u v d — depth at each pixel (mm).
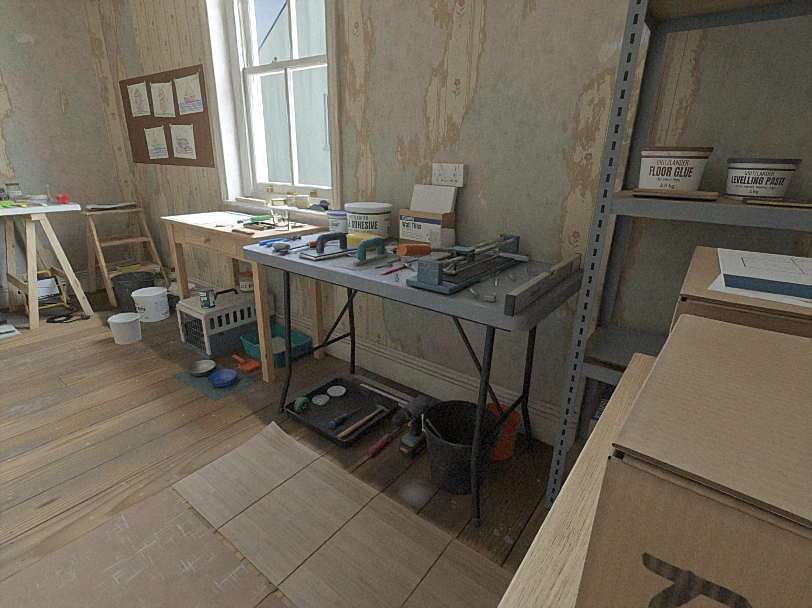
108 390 2098
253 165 2736
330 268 1418
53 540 1289
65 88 3151
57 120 3154
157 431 1800
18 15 2874
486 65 1545
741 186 1055
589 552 290
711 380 338
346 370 2342
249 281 2641
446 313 1233
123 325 2557
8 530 1319
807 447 261
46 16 2985
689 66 1200
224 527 1342
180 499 1451
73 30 3117
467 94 1616
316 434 1802
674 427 278
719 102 1180
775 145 1134
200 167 2896
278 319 2748
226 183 2732
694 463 245
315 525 1357
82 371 2272
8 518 1362
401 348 2170
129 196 3641
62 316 2987
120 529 1327
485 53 1536
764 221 911
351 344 2196
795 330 455
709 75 1179
